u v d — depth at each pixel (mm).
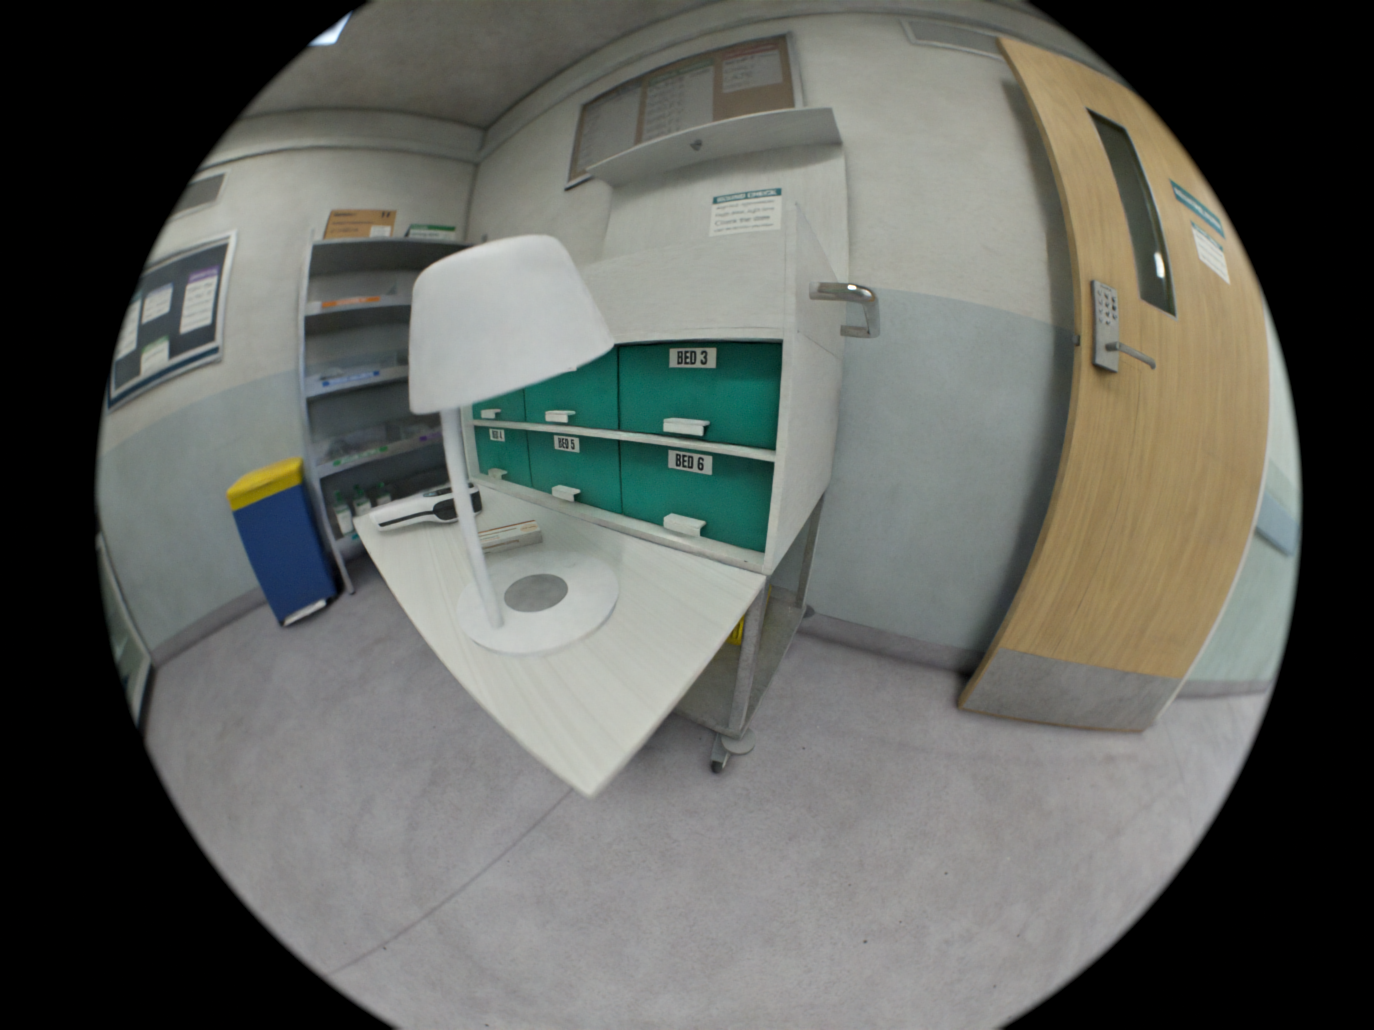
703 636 331
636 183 863
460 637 292
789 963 214
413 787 457
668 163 760
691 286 374
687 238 836
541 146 969
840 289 351
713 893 378
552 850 431
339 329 971
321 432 1039
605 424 543
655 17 419
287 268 545
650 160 742
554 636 294
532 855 408
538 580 375
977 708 693
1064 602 512
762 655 803
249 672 426
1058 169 202
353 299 790
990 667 655
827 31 310
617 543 507
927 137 431
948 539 805
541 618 315
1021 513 674
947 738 654
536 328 203
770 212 710
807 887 373
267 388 688
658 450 508
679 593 398
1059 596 520
